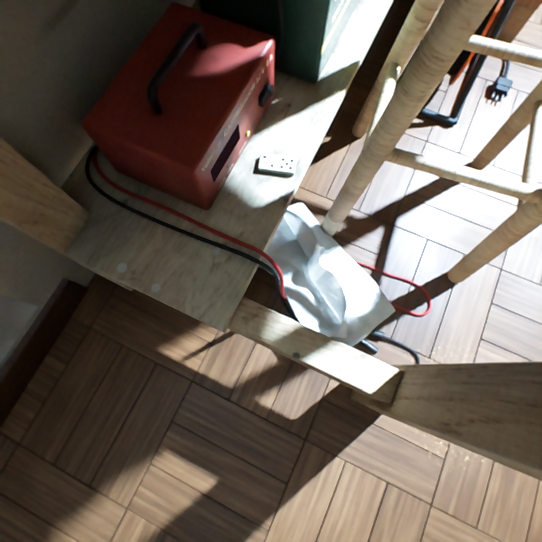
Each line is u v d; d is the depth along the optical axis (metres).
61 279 0.565
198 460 0.551
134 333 0.612
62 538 0.523
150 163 0.374
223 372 0.589
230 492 0.537
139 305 0.626
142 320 0.618
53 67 0.397
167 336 0.609
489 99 0.744
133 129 0.361
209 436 0.561
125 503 0.535
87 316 0.622
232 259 0.417
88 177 0.447
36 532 0.526
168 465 0.549
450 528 0.518
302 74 0.482
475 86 0.754
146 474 0.546
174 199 0.442
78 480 0.546
